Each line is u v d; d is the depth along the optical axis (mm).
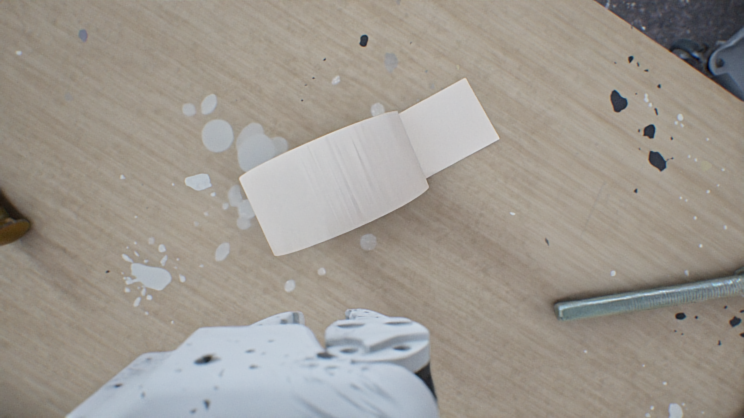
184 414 77
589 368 293
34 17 272
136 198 283
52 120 278
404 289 288
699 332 290
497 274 287
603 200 282
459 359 292
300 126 278
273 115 278
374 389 76
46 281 288
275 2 271
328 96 277
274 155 280
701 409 295
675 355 292
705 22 1141
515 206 283
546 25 272
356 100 277
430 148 279
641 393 294
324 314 290
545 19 272
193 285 288
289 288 287
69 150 280
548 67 275
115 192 282
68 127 279
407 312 289
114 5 272
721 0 1136
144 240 285
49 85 276
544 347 291
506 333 291
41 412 297
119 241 285
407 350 91
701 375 293
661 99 276
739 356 292
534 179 281
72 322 291
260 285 288
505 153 280
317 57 274
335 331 95
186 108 277
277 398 76
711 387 294
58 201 283
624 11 1140
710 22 1141
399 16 272
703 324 290
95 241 285
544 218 283
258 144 279
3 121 278
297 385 76
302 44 274
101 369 294
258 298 289
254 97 277
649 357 292
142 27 273
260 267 287
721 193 282
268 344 90
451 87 275
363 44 274
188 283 288
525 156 280
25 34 273
